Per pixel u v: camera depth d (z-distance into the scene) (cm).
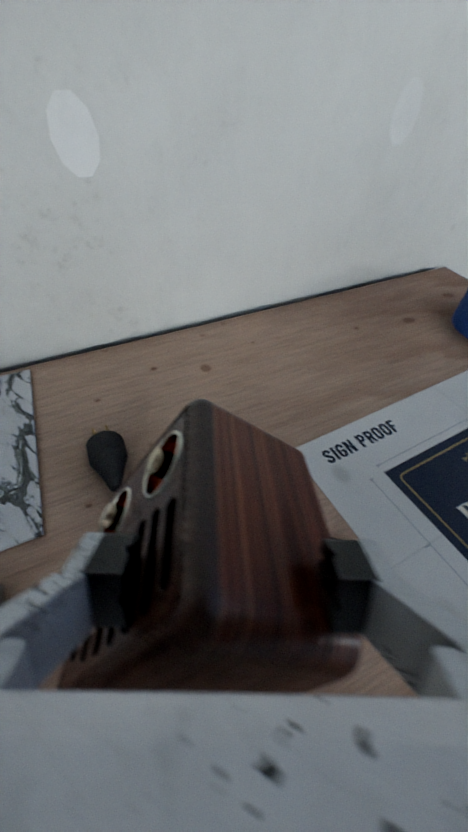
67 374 43.5
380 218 53.2
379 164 46.9
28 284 39.6
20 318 41.8
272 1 31.6
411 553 29.2
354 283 60.7
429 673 6.5
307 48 35.0
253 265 49.8
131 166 35.8
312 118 39.6
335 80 38.0
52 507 31.6
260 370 44.5
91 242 39.2
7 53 27.5
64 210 36.1
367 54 37.5
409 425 38.6
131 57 30.4
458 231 62.3
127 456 33.6
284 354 46.7
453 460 35.6
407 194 52.2
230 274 49.3
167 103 33.5
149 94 32.5
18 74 28.5
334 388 42.5
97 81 30.6
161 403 40.4
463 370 45.0
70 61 29.1
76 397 40.8
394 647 8.0
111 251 40.7
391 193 50.9
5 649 6.2
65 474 33.9
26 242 36.7
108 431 33.3
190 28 30.7
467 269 71.2
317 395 41.6
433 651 6.5
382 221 53.8
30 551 29.0
